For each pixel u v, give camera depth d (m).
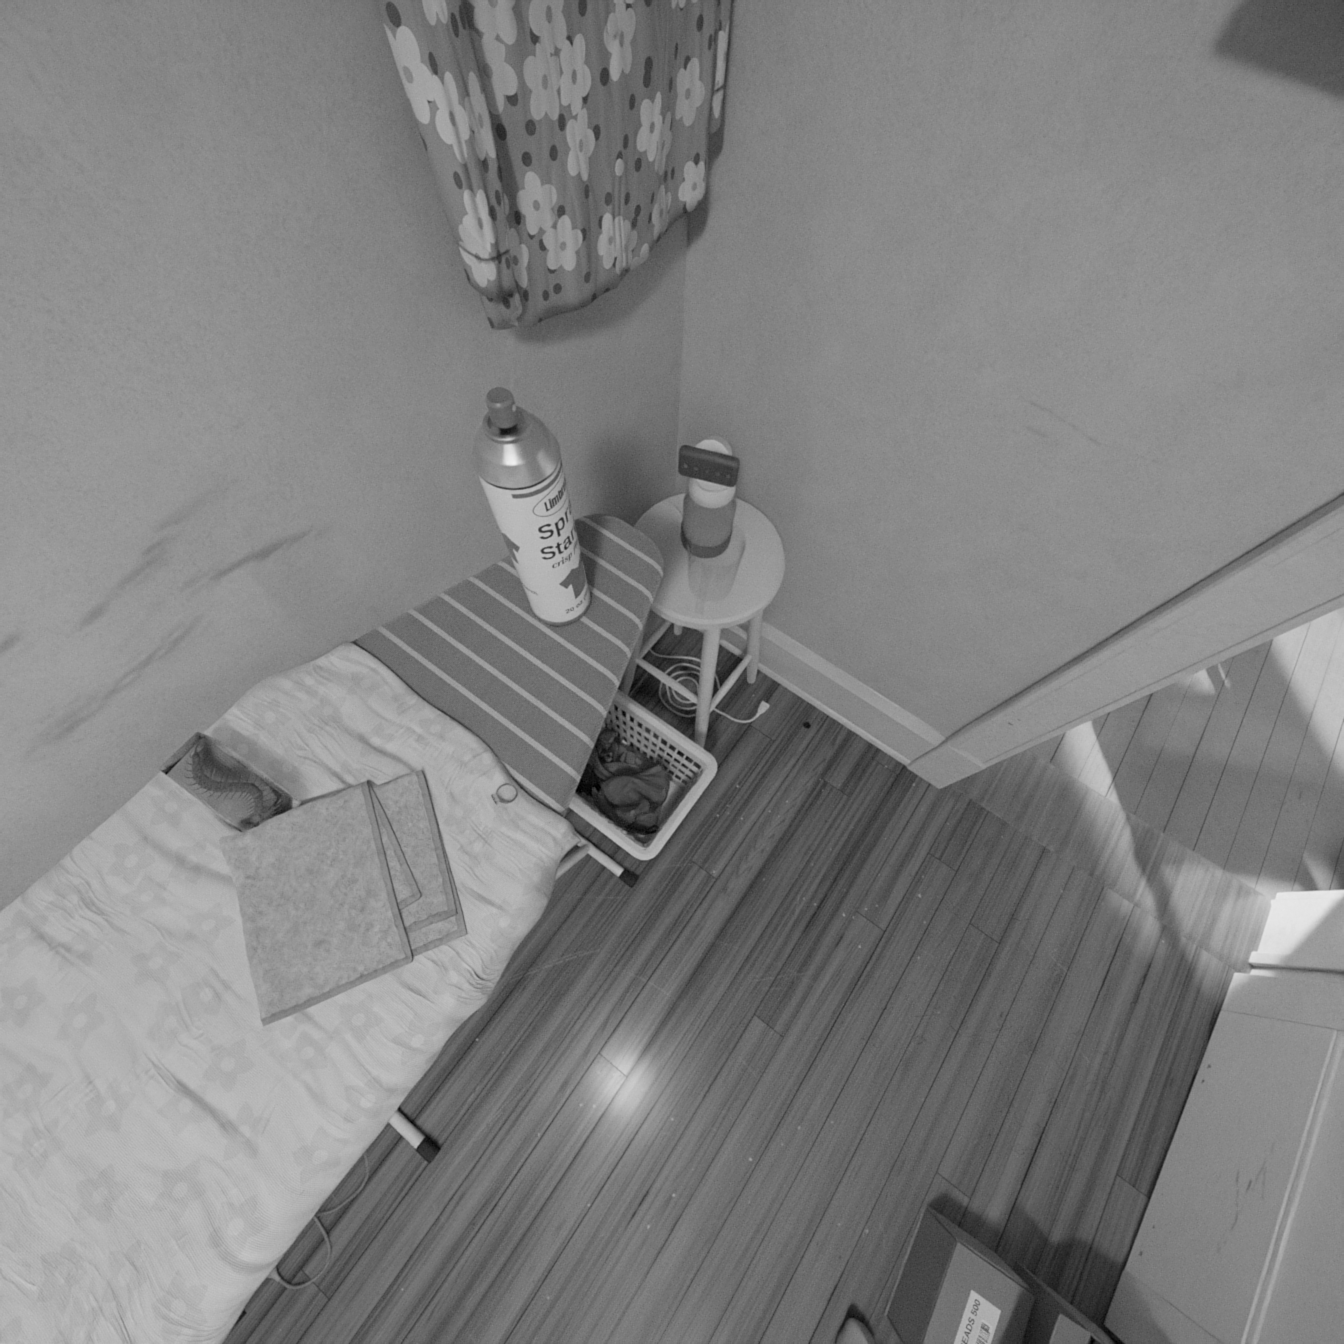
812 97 0.550
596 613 0.557
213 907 0.447
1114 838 1.402
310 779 0.487
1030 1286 1.045
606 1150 1.144
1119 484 0.653
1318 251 0.438
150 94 0.303
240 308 0.390
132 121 0.304
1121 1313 1.049
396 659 0.532
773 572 0.938
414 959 0.438
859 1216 1.119
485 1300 1.056
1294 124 0.401
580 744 0.510
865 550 0.979
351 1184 1.111
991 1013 1.258
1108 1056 1.235
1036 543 0.773
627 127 0.485
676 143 0.556
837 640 1.243
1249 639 0.680
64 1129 0.393
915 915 1.327
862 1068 1.211
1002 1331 0.964
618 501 0.999
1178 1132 1.171
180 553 0.450
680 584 0.924
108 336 0.344
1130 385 0.575
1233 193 0.441
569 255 0.518
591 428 0.807
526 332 0.609
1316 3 0.362
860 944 1.300
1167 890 1.361
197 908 0.447
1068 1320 0.883
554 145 0.441
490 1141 1.143
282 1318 1.037
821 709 1.501
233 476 0.449
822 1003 1.254
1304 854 1.410
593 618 0.555
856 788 1.432
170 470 0.411
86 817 0.514
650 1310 1.058
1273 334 0.487
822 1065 1.211
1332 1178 0.926
